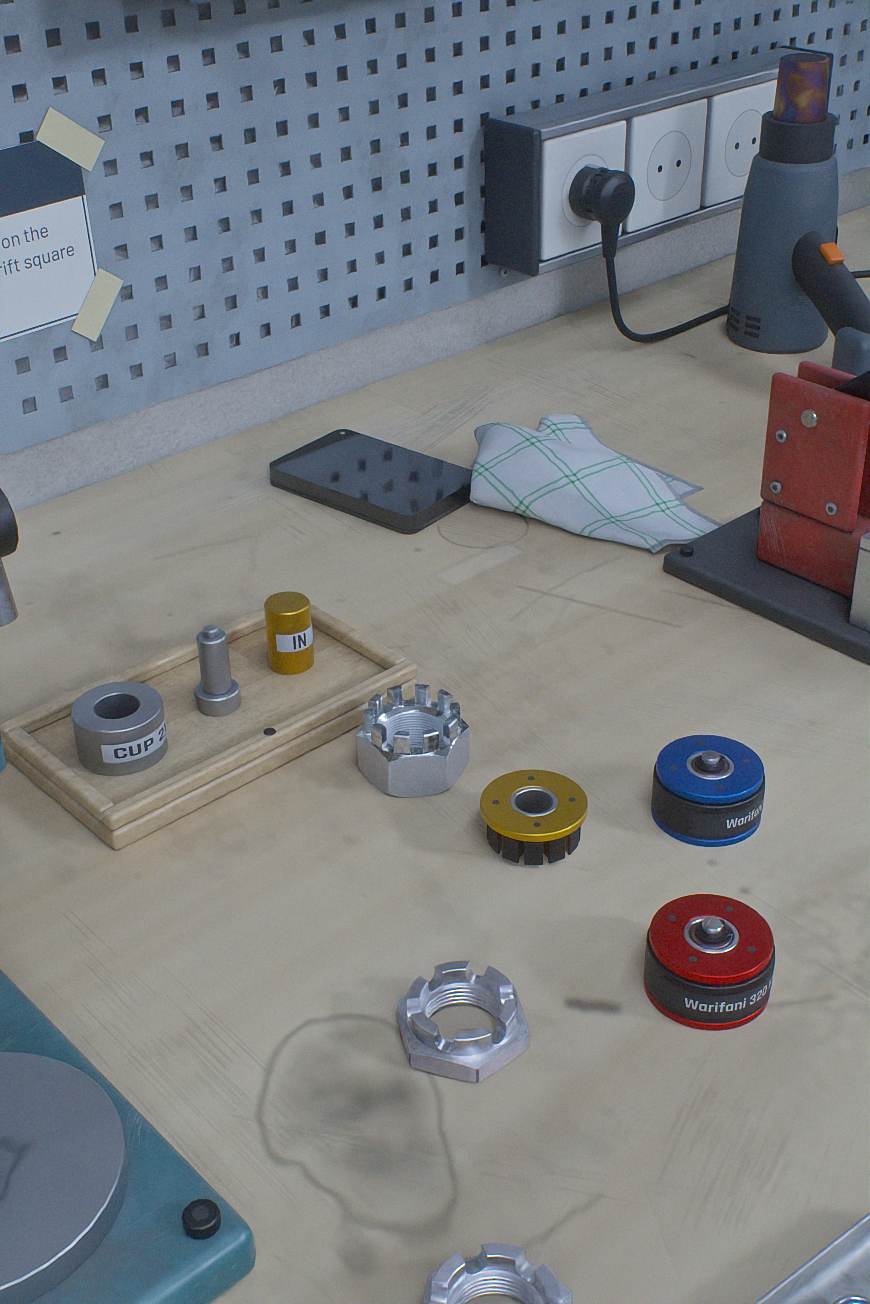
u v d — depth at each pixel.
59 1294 0.478
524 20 1.077
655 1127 0.556
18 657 0.832
